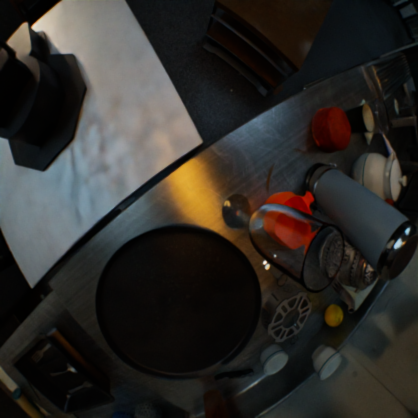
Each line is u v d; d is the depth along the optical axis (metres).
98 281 0.267
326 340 0.412
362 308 0.401
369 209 0.184
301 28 0.736
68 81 0.203
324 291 0.432
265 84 1.188
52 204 0.238
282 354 0.387
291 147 0.335
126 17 0.210
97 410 0.374
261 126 0.313
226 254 0.331
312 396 0.324
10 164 0.196
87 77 0.219
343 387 0.288
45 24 0.155
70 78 0.203
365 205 0.193
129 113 0.252
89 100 0.229
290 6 0.694
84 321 0.288
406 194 0.528
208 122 1.145
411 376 0.162
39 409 0.298
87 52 0.207
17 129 0.138
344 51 1.317
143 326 0.316
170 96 0.263
